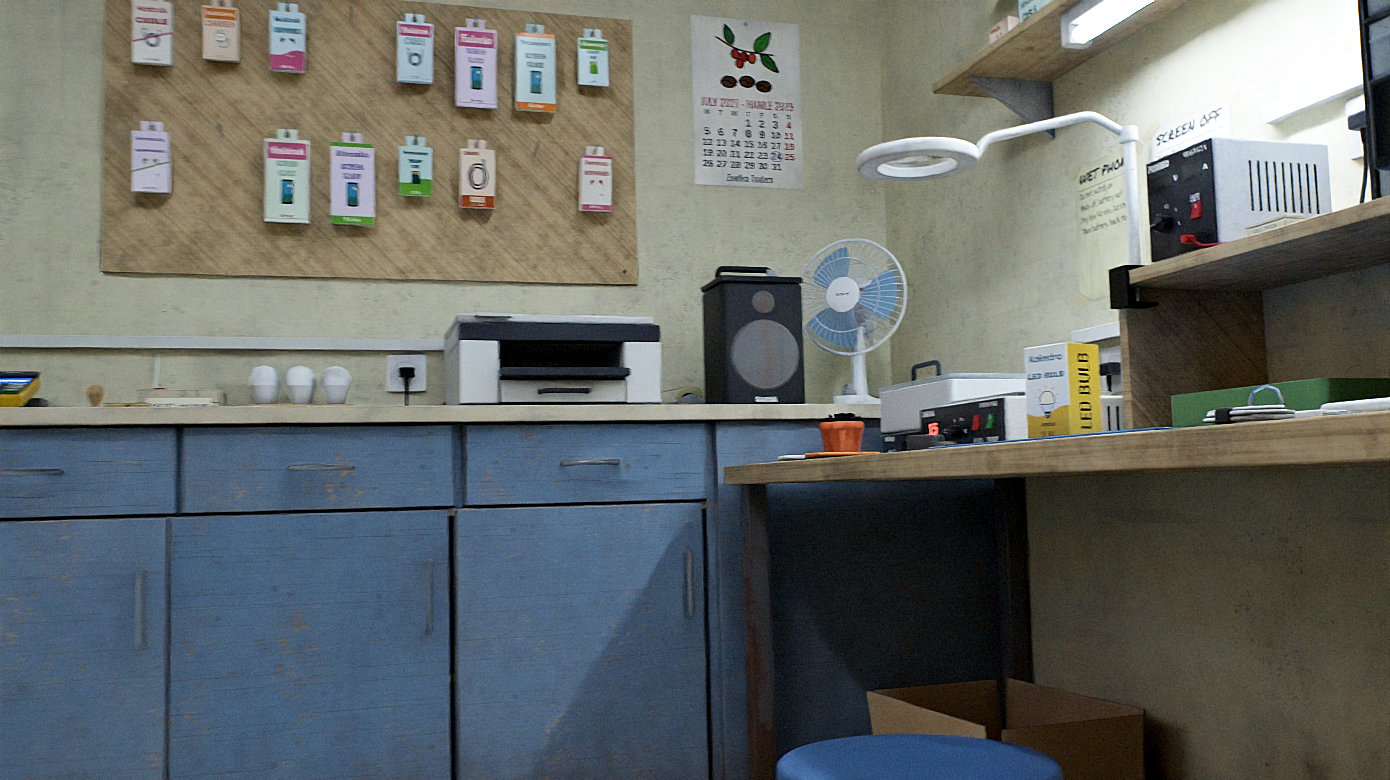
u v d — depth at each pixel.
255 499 2.076
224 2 2.604
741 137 2.921
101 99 2.530
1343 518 1.634
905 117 2.906
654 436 2.283
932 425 1.907
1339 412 0.923
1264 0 1.773
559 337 2.350
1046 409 1.405
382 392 2.637
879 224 3.006
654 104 2.869
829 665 2.340
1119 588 2.106
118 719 1.988
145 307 2.518
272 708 2.055
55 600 1.977
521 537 2.197
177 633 2.024
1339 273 1.635
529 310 2.743
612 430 2.261
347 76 2.663
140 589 1.980
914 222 2.861
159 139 2.489
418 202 2.682
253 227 2.580
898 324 2.658
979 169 2.568
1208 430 0.997
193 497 2.049
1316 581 1.679
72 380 2.468
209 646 2.036
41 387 2.451
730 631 2.291
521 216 2.744
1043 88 2.293
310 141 2.629
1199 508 1.909
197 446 2.058
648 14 2.884
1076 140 2.228
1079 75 2.219
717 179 2.894
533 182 2.759
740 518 2.316
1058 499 2.286
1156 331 1.718
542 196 2.762
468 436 2.186
